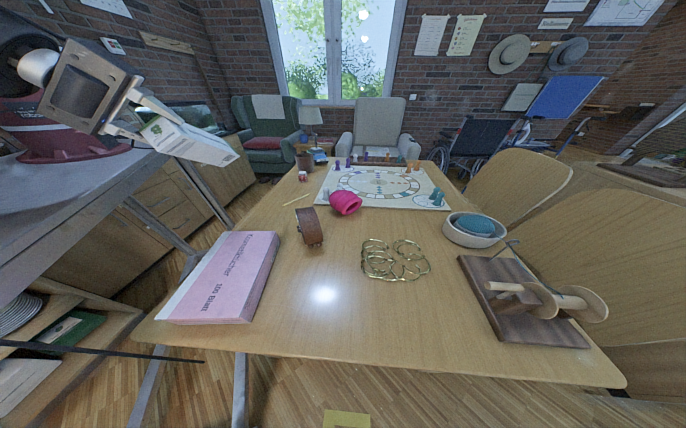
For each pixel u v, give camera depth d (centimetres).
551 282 58.7
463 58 182.2
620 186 73.9
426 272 39.5
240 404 59.9
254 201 191.6
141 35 130.3
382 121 211.9
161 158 57.7
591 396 71.3
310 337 29.5
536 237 64.5
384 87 211.7
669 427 64.9
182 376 74.9
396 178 80.4
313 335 29.7
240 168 189.0
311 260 42.7
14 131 41.0
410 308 33.6
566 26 161.2
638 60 314.2
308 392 71.4
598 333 44.7
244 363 68.9
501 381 74.7
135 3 126.6
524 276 37.6
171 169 119.1
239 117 211.8
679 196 60.2
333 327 30.7
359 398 70.1
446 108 216.1
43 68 19.8
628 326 40.9
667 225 40.8
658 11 151.5
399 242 48.1
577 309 27.3
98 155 47.4
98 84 21.3
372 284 37.6
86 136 46.4
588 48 170.5
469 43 173.9
